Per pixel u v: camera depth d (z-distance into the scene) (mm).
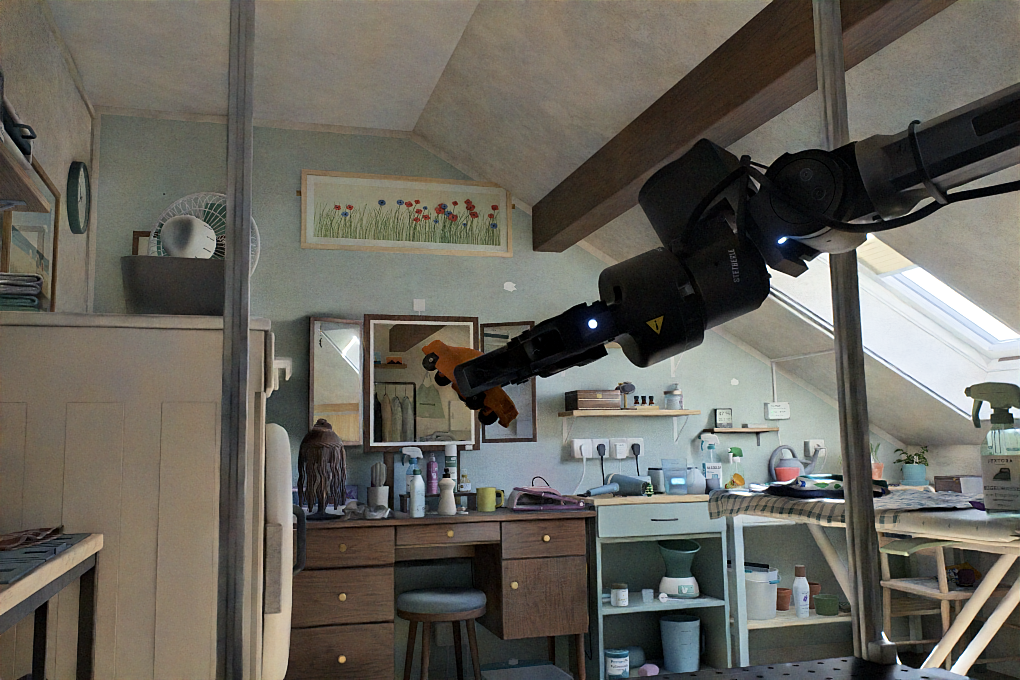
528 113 3316
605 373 4079
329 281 3778
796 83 2219
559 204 3716
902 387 3893
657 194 647
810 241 586
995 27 1970
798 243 629
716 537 3761
